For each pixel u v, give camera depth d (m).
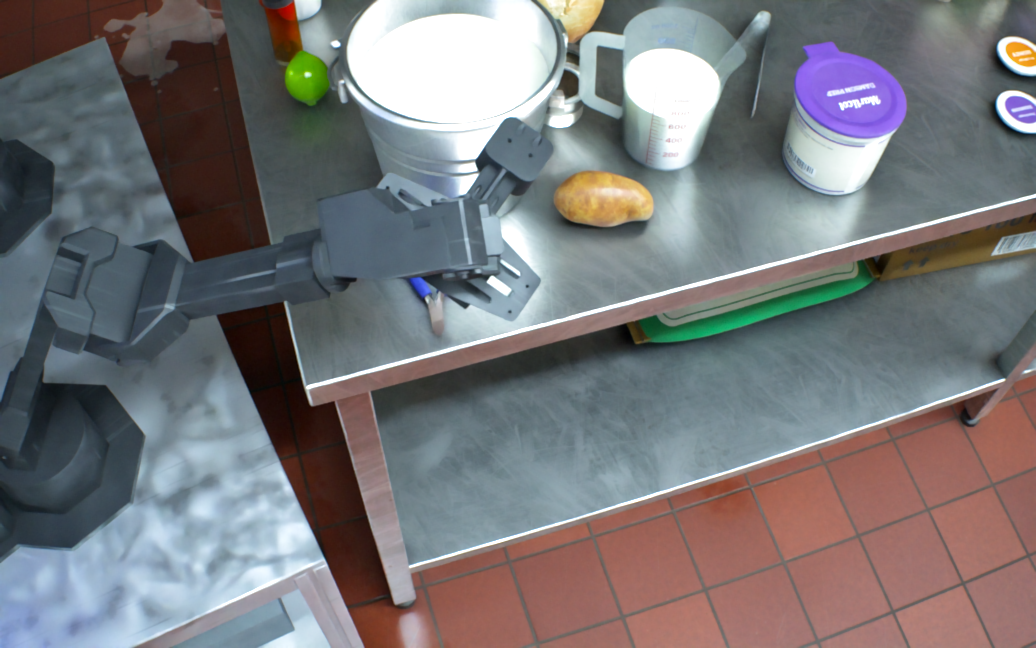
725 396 1.781
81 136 1.399
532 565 1.829
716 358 1.820
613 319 1.104
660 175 1.176
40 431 1.057
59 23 2.549
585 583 1.813
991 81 1.277
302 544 1.101
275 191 1.158
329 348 1.054
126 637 1.041
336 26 1.299
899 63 1.286
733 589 1.808
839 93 1.094
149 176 1.360
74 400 1.092
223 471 1.143
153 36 2.515
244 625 1.511
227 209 2.227
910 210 1.159
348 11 1.314
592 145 1.198
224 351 1.222
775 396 1.782
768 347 1.833
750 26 1.297
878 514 1.882
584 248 1.122
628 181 1.106
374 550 1.838
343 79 0.988
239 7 1.319
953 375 1.808
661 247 1.124
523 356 1.816
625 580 1.816
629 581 1.815
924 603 1.792
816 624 1.774
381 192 0.747
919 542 1.853
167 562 1.085
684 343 1.835
